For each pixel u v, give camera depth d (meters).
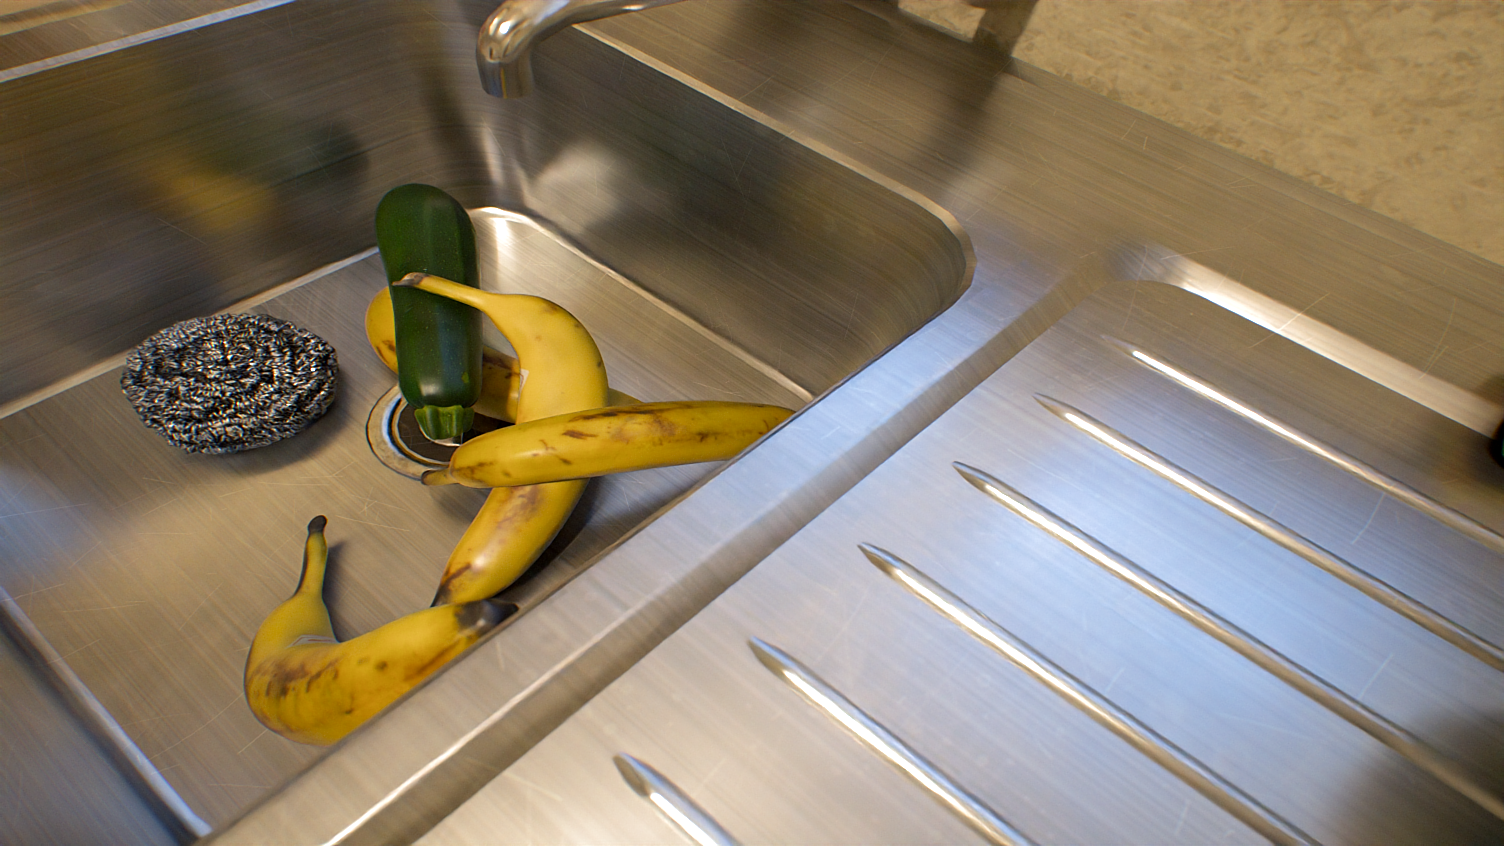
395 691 0.240
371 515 0.403
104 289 0.418
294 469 0.415
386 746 0.189
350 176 0.471
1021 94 0.382
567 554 0.398
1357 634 0.233
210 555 0.384
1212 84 0.362
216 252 0.446
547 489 0.372
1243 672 0.223
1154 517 0.252
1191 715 0.215
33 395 0.427
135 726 0.336
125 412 0.428
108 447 0.414
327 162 0.456
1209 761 0.208
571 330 0.388
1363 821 0.202
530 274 0.512
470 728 0.193
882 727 0.205
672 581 0.220
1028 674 0.218
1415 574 0.246
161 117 0.382
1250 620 0.233
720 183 0.400
